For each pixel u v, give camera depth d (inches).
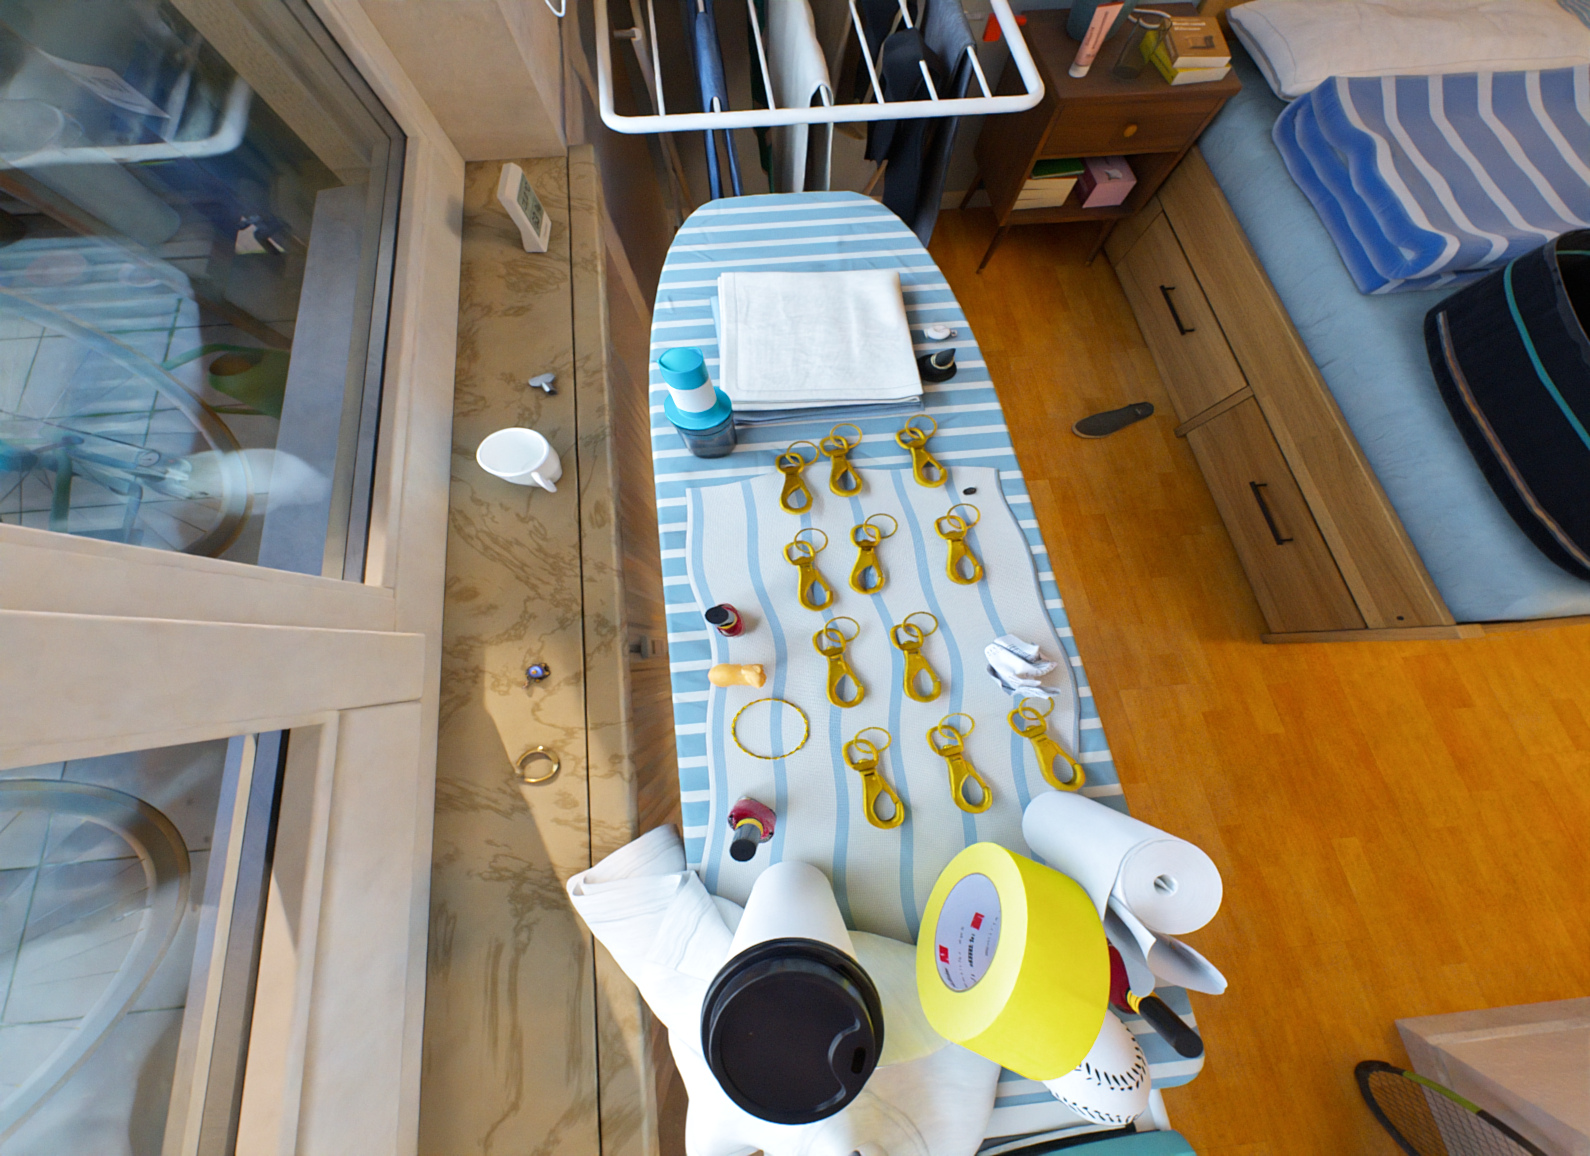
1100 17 40.48
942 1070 13.15
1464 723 49.22
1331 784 47.54
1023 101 23.69
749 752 15.96
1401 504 39.17
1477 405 35.00
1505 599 34.39
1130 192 57.02
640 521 31.97
